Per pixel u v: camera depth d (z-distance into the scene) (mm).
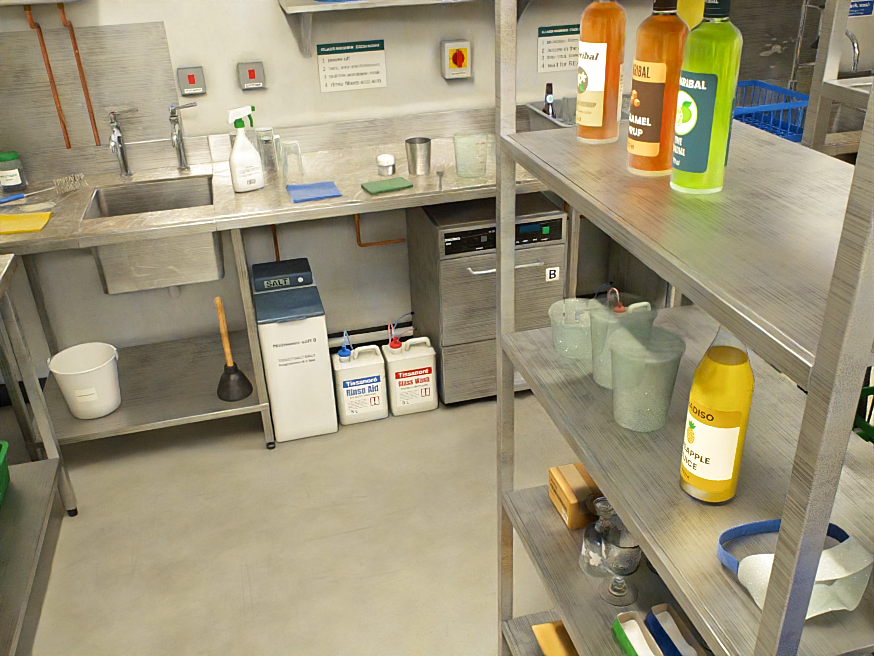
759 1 3293
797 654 907
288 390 2855
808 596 790
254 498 2670
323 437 2963
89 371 2673
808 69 3490
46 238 2364
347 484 2717
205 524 2566
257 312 2765
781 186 1112
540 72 3189
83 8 2694
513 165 1449
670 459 1228
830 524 1038
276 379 2823
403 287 3462
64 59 2746
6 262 2201
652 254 942
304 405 2899
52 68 2749
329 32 2925
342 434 2975
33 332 3139
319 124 3047
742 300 808
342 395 2963
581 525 1673
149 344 3244
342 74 2999
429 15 2988
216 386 2936
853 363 663
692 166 1082
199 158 2987
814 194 1078
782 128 3089
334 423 2966
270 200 2585
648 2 3178
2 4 2388
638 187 1132
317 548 2450
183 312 3259
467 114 3173
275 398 2856
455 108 3170
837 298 650
